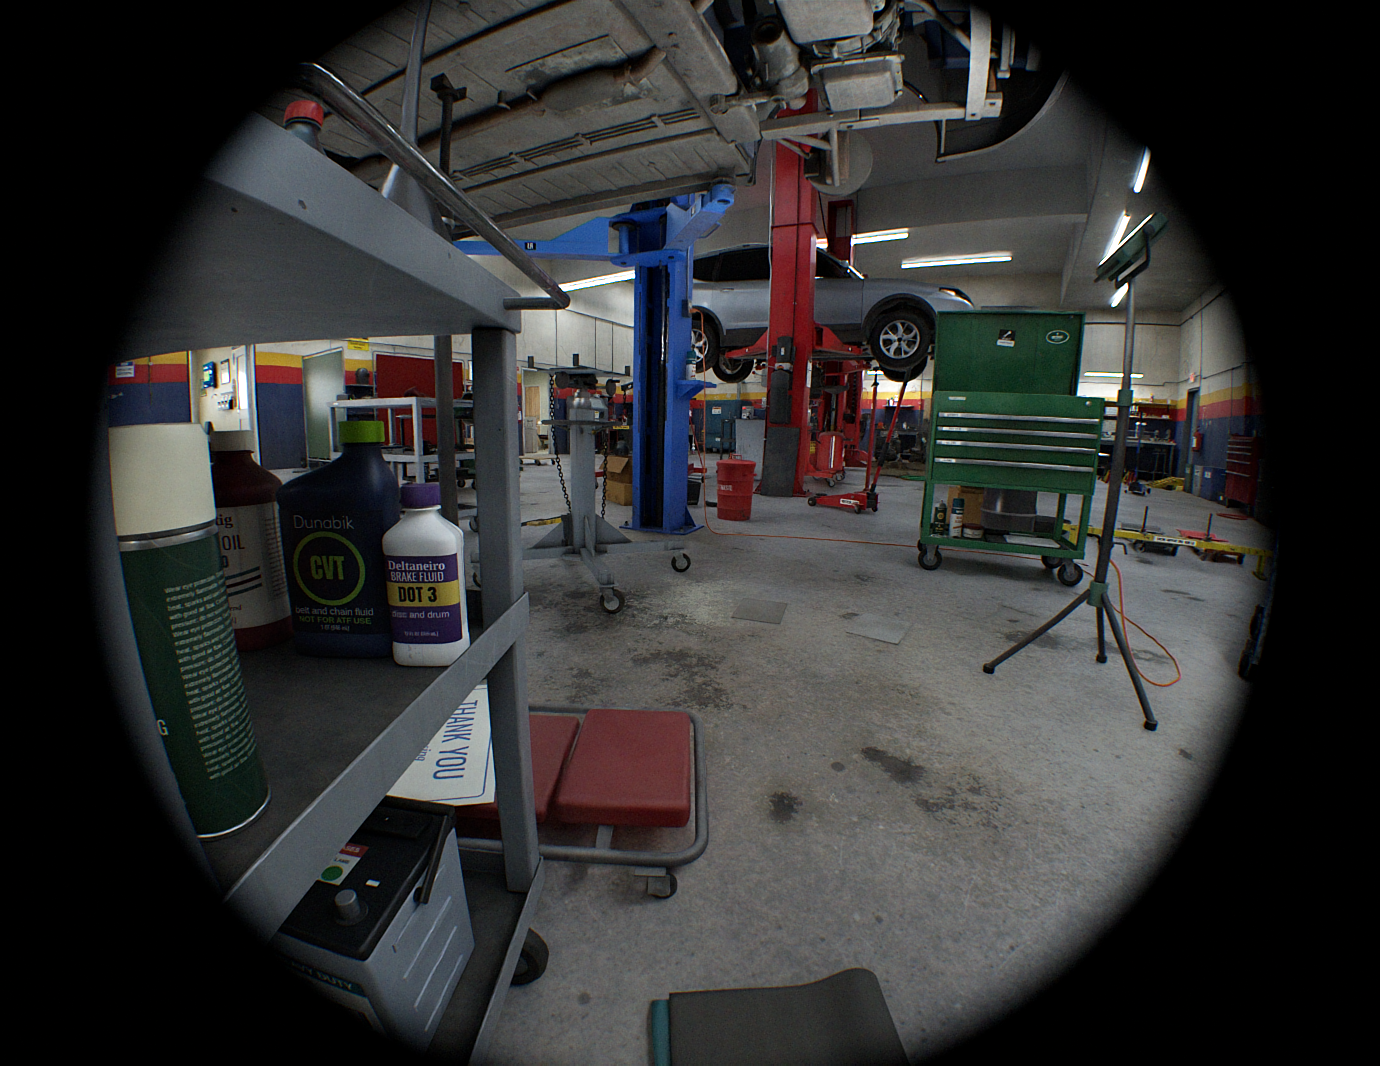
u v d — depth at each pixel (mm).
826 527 3953
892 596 2311
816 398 6931
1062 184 6581
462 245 3066
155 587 207
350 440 440
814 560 2931
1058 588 2450
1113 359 10978
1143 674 1499
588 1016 573
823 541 3445
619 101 1786
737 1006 575
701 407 17309
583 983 620
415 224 312
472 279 404
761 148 7079
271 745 325
